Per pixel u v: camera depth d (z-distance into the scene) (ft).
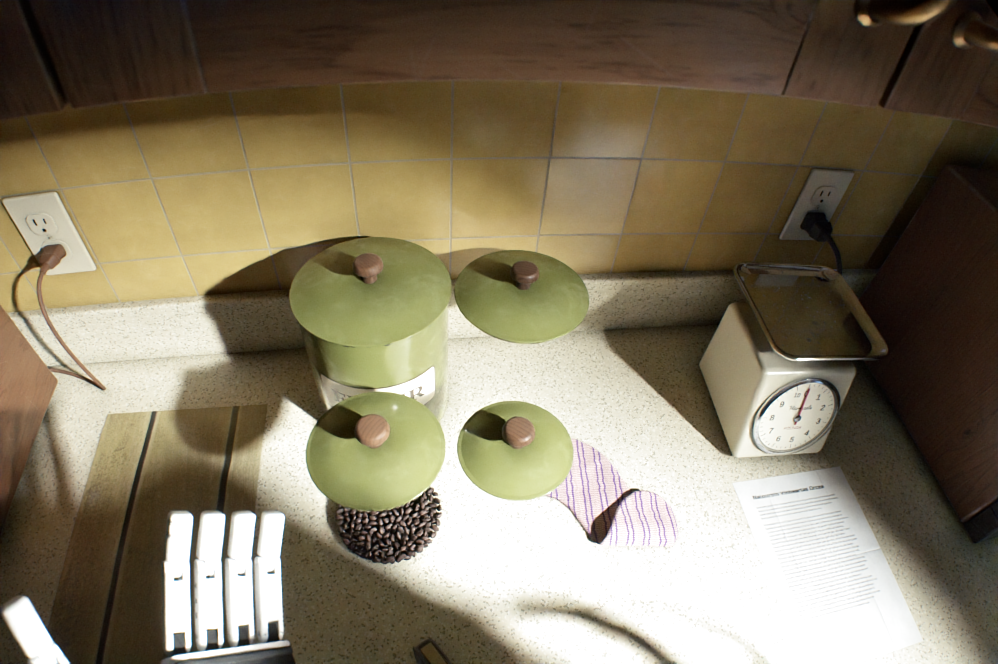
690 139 1.955
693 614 1.812
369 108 1.731
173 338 2.329
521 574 1.889
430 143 1.859
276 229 2.039
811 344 1.900
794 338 1.914
